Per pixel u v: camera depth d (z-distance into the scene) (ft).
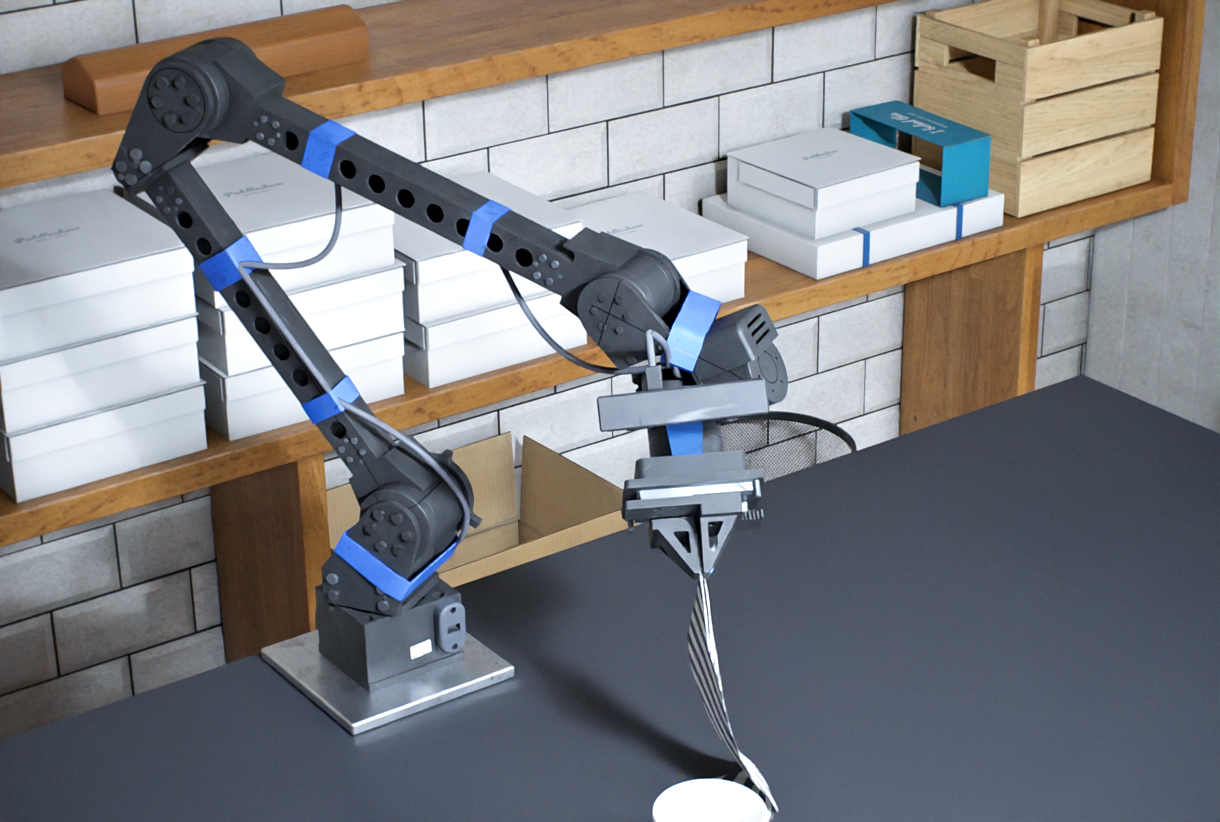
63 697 10.516
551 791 6.331
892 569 7.431
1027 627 7.090
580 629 7.116
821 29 11.771
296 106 6.341
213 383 9.472
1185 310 13.019
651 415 5.738
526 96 10.878
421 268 9.742
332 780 6.394
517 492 11.632
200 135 6.333
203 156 10.024
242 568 10.495
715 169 11.679
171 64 6.245
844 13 11.822
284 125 6.272
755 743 6.531
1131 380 13.496
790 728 6.598
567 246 6.068
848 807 6.243
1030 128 11.571
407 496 6.524
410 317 9.905
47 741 6.591
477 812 6.246
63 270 8.847
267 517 10.126
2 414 8.904
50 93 9.119
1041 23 12.422
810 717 6.649
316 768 6.448
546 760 6.468
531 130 10.959
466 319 9.937
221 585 10.747
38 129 8.708
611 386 11.777
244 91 6.281
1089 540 7.589
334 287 9.512
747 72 11.588
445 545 6.809
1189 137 12.134
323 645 6.906
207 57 6.294
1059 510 7.784
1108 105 11.839
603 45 9.800
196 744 6.566
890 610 7.195
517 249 6.131
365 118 10.421
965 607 7.205
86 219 9.354
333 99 9.145
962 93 11.836
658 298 6.061
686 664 6.922
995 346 12.217
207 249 6.612
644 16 10.016
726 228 10.836
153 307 9.101
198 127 6.288
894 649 6.983
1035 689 6.768
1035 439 8.280
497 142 10.881
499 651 7.005
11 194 9.582
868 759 6.450
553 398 11.576
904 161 11.235
